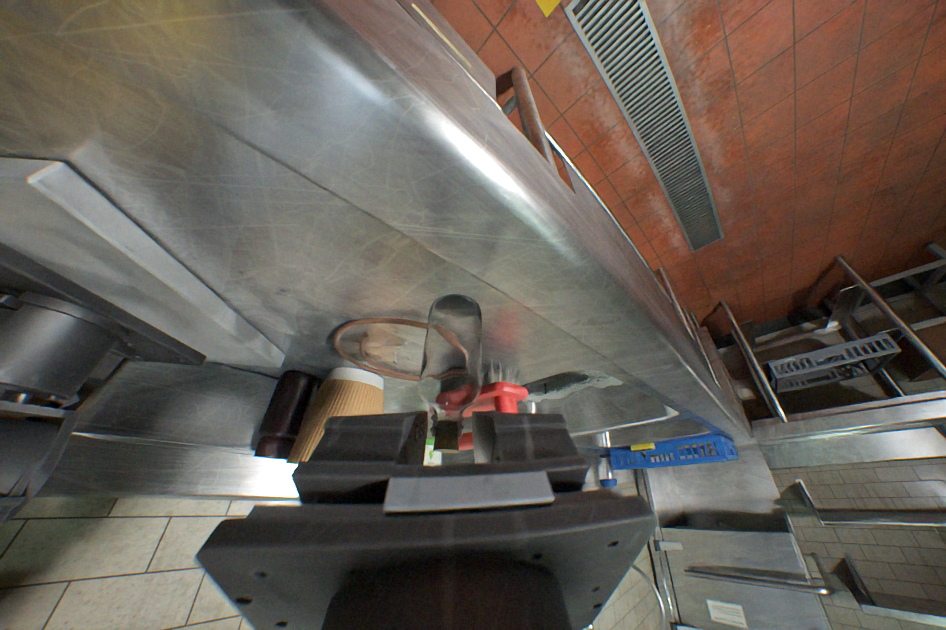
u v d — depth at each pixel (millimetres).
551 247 126
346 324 216
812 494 1380
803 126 748
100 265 128
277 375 341
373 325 225
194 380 281
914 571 1036
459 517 54
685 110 741
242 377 317
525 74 656
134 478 341
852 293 1217
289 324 223
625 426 685
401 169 92
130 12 51
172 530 363
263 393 326
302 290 182
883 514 1121
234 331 201
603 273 147
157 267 137
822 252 1228
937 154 780
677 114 752
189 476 384
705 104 722
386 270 167
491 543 51
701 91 694
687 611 1167
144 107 82
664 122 778
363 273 169
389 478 61
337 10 60
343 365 304
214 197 116
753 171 892
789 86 662
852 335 1432
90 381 327
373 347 262
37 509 285
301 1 55
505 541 51
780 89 671
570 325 187
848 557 1184
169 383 264
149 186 108
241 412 301
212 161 101
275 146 82
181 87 65
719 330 1973
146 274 136
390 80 71
